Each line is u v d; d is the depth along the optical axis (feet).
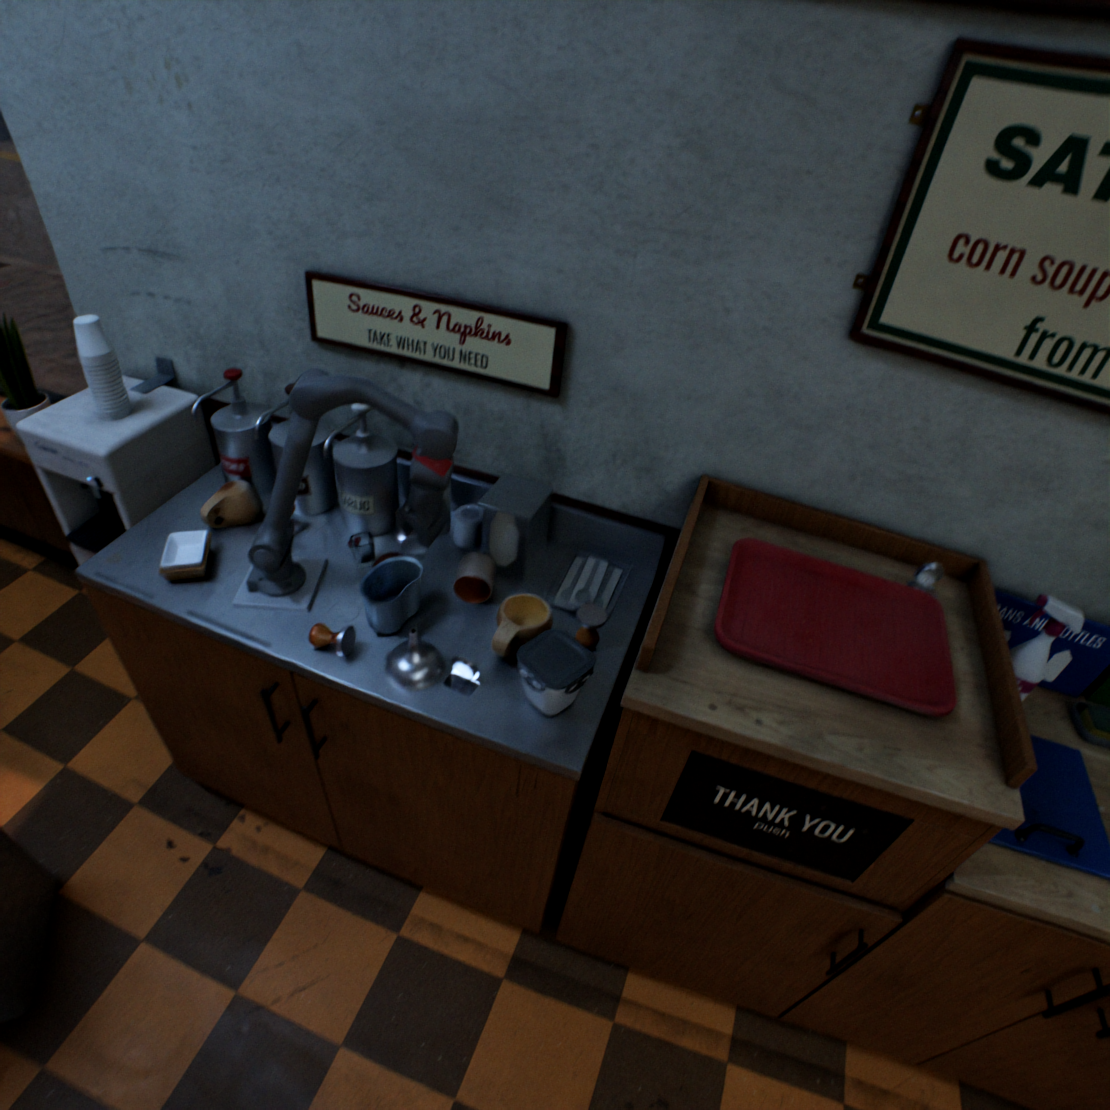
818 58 2.803
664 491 4.576
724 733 3.067
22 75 4.153
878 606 3.767
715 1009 5.256
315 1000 4.964
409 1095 4.546
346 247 4.206
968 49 2.566
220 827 5.971
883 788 2.945
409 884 5.829
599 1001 5.232
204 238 4.500
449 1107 4.519
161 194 4.381
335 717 4.170
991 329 3.213
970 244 3.017
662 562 4.954
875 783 2.942
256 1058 4.588
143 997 4.778
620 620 4.539
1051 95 2.577
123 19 3.701
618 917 4.634
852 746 3.020
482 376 4.436
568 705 3.900
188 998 4.825
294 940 5.301
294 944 5.275
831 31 2.726
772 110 2.997
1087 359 3.126
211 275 4.683
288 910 5.487
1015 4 2.446
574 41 3.078
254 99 3.757
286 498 3.889
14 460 7.207
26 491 7.535
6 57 4.113
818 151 3.040
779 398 3.903
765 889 3.766
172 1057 4.510
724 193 3.310
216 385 5.356
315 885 5.696
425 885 5.495
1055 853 3.332
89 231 4.790
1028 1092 4.431
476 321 4.197
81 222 4.761
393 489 4.806
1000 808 2.816
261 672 4.159
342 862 5.899
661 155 3.293
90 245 4.873
